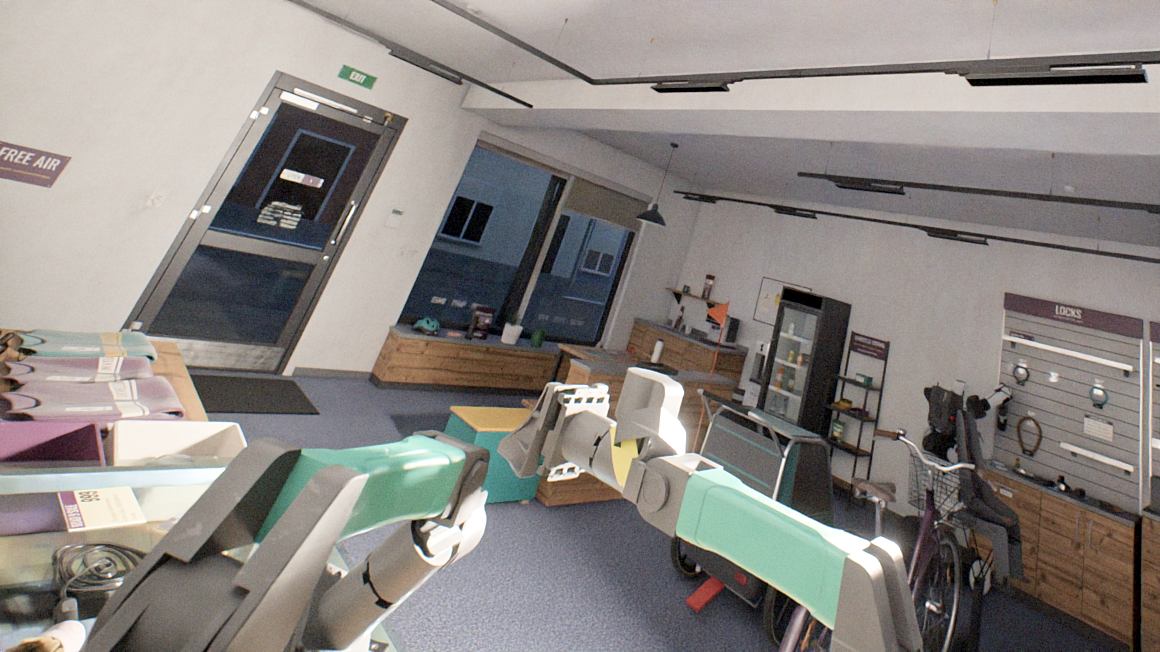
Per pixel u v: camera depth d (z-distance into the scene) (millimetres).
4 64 3748
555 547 3265
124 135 4139
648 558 3429
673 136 5864
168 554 377
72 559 856
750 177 6871
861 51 2905
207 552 382
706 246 8088
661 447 658
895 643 467
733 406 3098
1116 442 4592
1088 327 5005
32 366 1852
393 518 504
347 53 5202
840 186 4331
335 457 455
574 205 6990
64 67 3940
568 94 4732
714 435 3382
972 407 4602
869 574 476
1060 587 4147
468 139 5988
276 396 4274
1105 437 4643
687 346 6812
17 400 1605
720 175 7269
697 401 4755
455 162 5879
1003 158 3870
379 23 4747
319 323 4964
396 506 505
